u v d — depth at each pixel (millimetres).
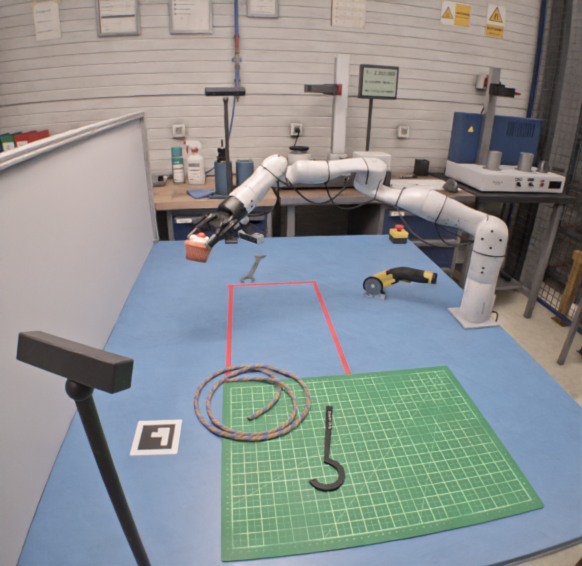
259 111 2370
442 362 1095
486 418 901
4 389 609
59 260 855
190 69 2201
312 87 2010
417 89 2462
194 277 1547
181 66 2185
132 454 794
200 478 752
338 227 2790
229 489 729
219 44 2168
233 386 992
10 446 607
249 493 722
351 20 2219
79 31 2003
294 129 2399
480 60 2434
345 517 680
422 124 2567
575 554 1198
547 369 2174
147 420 883
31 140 1963
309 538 644
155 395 957
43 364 352
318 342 1176
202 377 1024
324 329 1239
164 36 2098
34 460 680
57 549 596
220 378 1023
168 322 1255
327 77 2346
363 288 1427
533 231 2837
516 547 614
